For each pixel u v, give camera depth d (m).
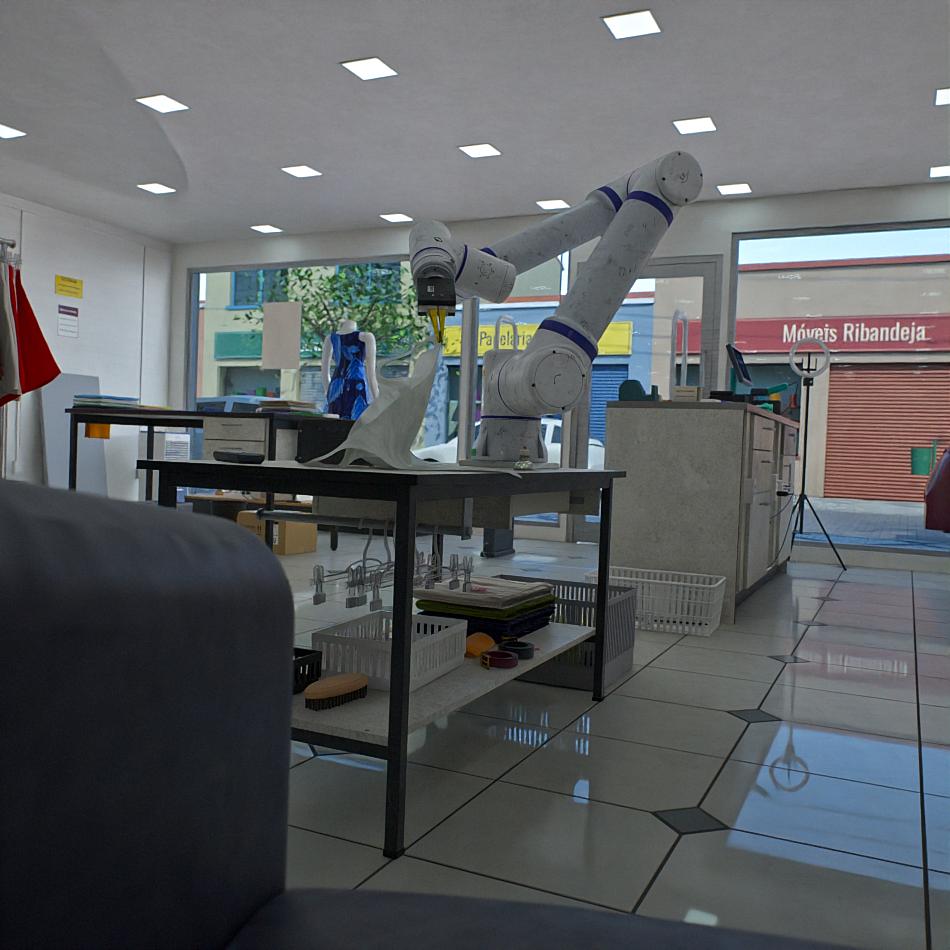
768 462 4.246
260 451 5.264
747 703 2.570
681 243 6.657
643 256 2.236
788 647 3.369
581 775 1.943
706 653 3.210
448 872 1.475
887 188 6.069
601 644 2.522
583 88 4.633
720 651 3.252
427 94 4.791
